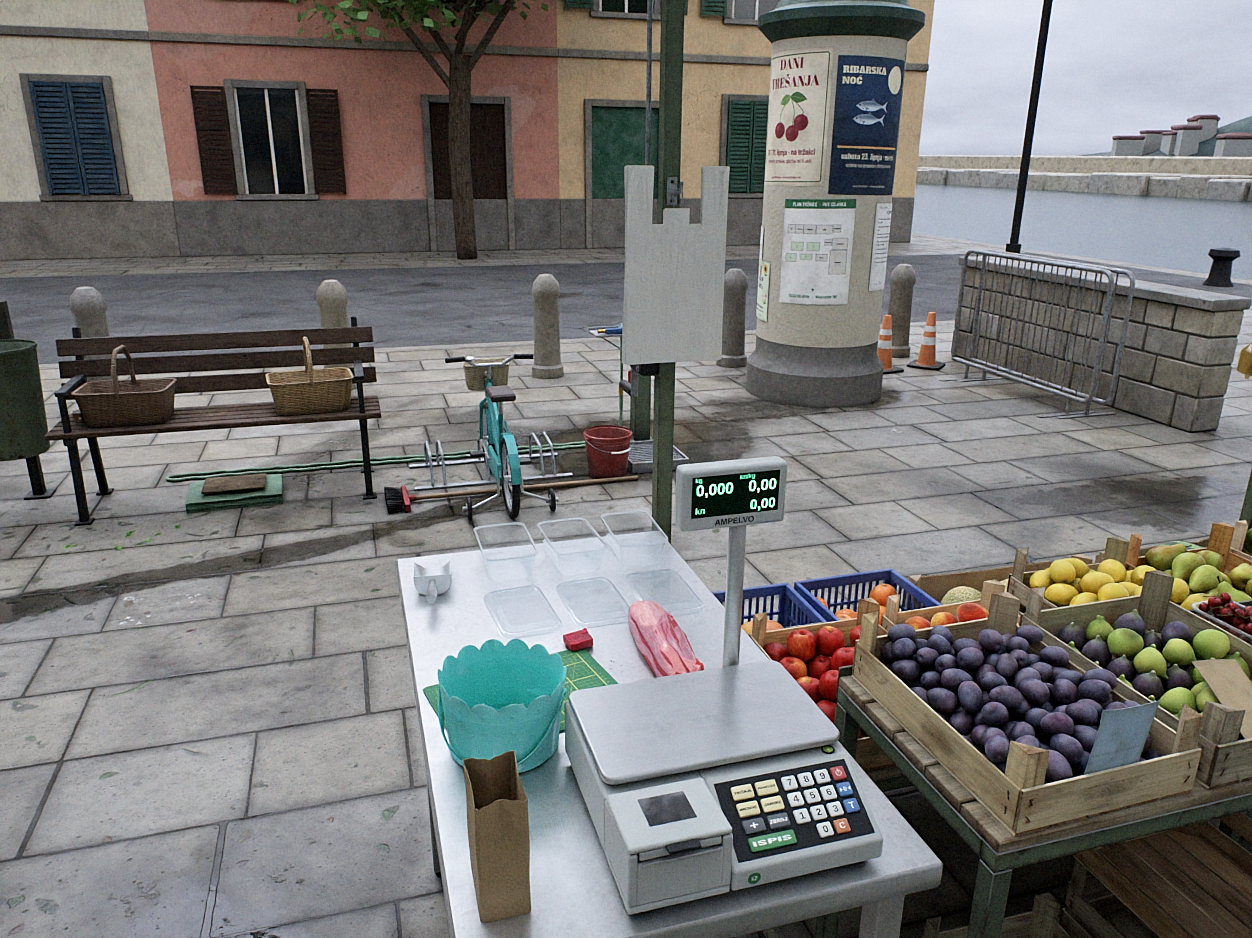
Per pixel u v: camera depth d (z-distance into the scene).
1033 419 6.304
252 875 2.275
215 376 4.725
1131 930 1.946
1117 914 1.987
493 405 4.735
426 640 1.706
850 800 1.185
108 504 4.639
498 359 5.032
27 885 2.238
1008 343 7.613
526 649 1.454
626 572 1.992
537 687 1.463
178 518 4.472
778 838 1.137
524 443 5.677
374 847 2.371
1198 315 5.875
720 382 7.244
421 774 2.650
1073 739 1.232
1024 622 1.601
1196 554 2.106
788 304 6.475
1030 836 1.182
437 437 5.779
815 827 1.157
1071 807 1.195
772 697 1.323
